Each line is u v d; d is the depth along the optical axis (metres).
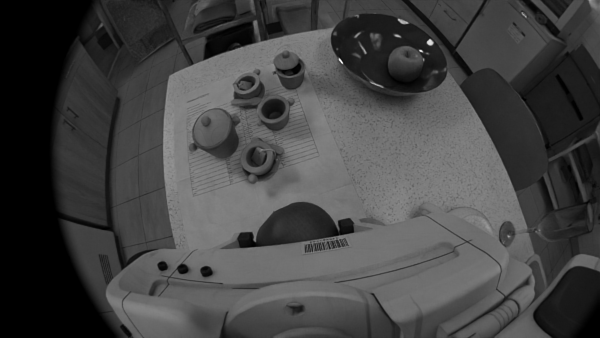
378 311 0.056
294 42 0.463
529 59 0.958
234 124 0.314
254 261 0.089
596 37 0.554
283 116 0.339
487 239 0.082
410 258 0.087
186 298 0.055
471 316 0.052
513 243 0.347
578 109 0.927
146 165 0.961
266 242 0.134
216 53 1.091
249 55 0.433
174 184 0.304
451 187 0.377
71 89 0.398
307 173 0.350
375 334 0.057
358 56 0.454
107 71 1.158
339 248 0.100
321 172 0.354
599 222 0.815
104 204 0.693
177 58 1.300
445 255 0.083
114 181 0.855
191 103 0.367
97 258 0.421
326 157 0.365
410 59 0.390
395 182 0.366
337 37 0.403
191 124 0.351
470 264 0.067
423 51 0.452
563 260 1.071
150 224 0.840
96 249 0.444
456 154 0.406
